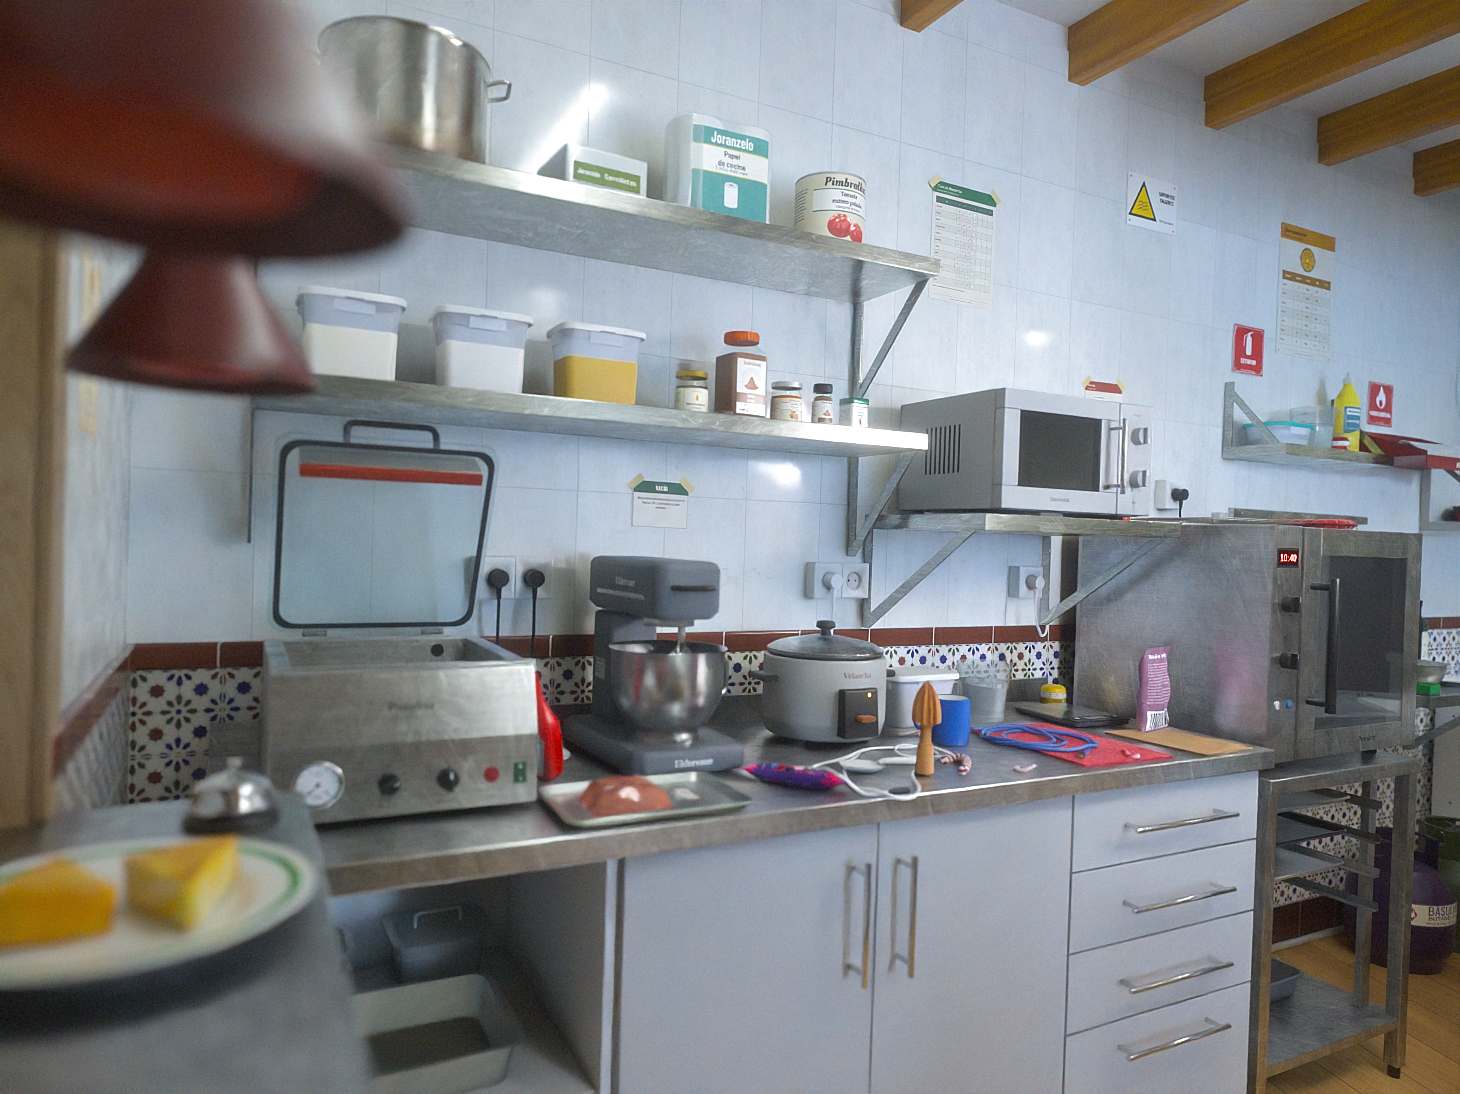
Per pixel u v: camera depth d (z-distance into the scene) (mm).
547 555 1934
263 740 1471
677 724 1628
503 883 1849
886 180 2300
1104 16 2464
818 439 1896
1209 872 1953
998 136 2461
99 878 660
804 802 1482
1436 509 3479
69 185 318
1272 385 3014
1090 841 1789
